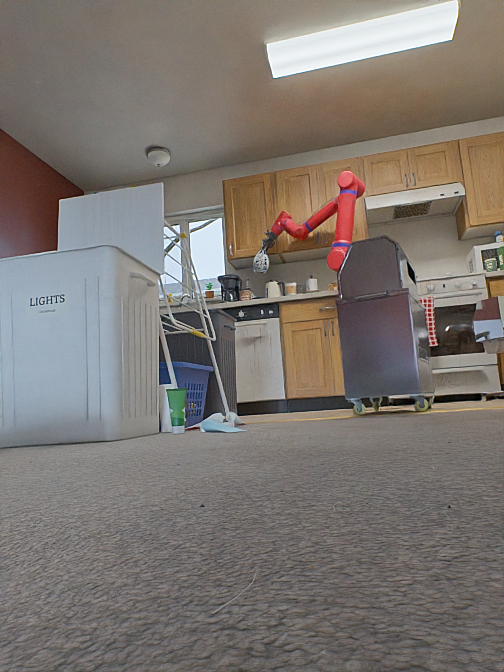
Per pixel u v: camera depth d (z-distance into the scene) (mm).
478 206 3777
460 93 3791
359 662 120
